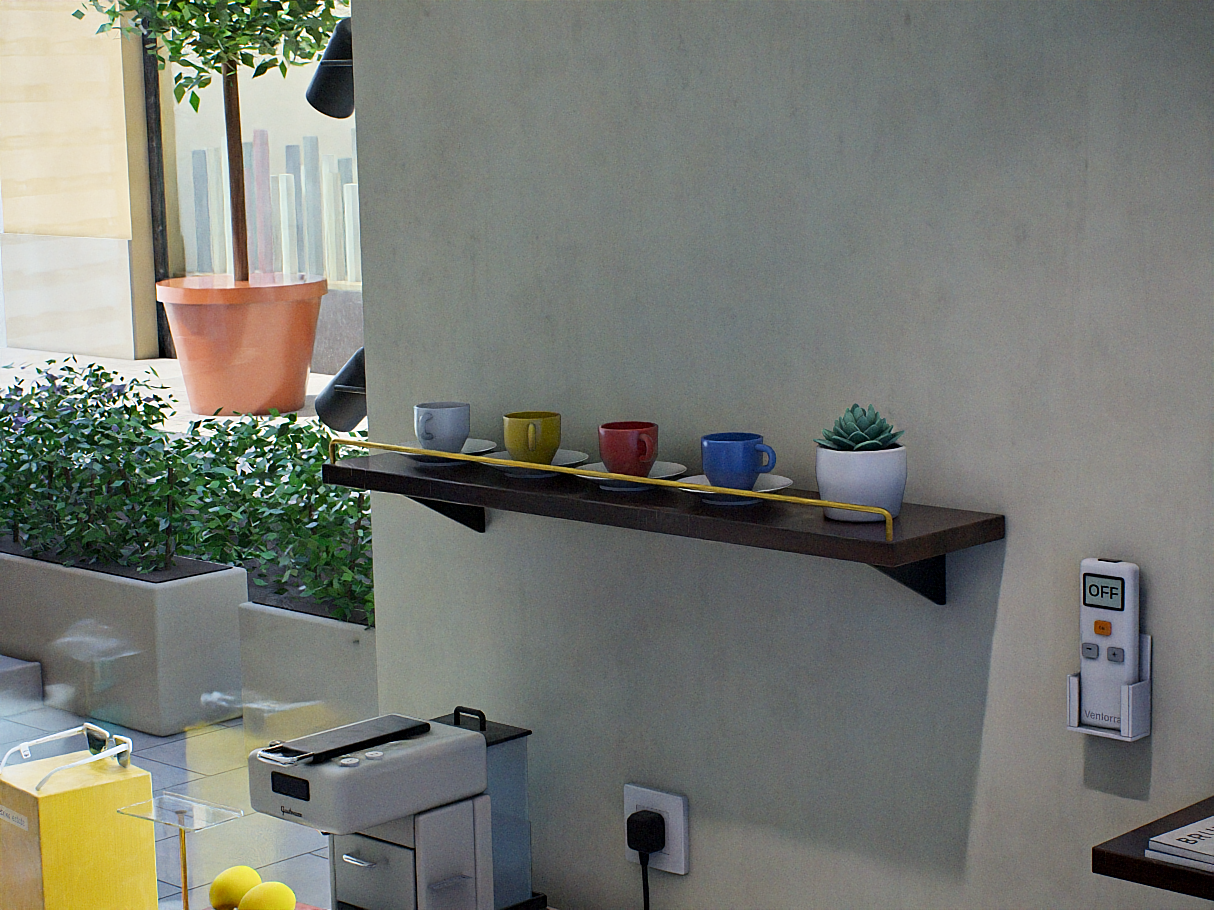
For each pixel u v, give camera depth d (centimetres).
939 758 242.5
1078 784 231.9
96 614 711.5
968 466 235.8
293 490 755.6
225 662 711.1
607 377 266.0
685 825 266.0
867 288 241.1
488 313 277.1
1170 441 220.7
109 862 348.3
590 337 267.0
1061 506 229.3
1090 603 225.3
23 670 727.4
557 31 264.5
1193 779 223.5
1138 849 206.6
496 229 274.5
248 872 331.5
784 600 253.3
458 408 269.2
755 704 257.7
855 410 231.6
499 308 275.8
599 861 276.2
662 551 263.8
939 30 231.7
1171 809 225.5
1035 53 225.0
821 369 246.2
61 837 343.4
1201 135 214.9
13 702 726.0
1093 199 222.9
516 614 280.2
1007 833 238.1
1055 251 226.3
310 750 256.5
